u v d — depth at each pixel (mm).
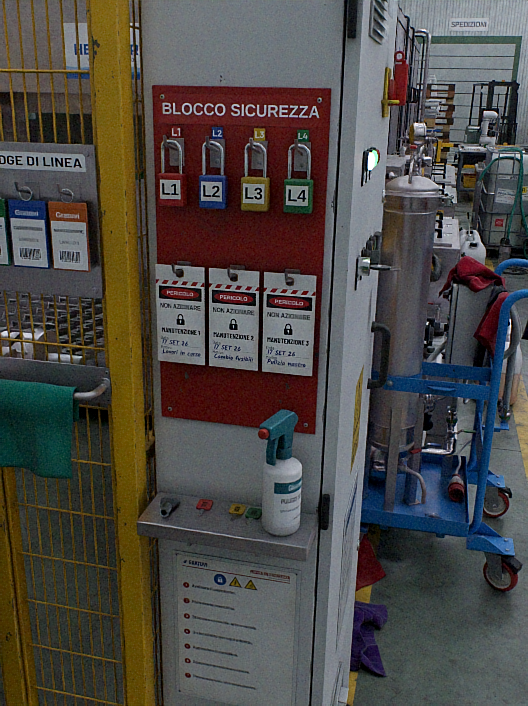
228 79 982
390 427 2509
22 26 3541
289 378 1096
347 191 992
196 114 1003
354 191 1015
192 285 1063
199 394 1140
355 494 1541
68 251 1043
